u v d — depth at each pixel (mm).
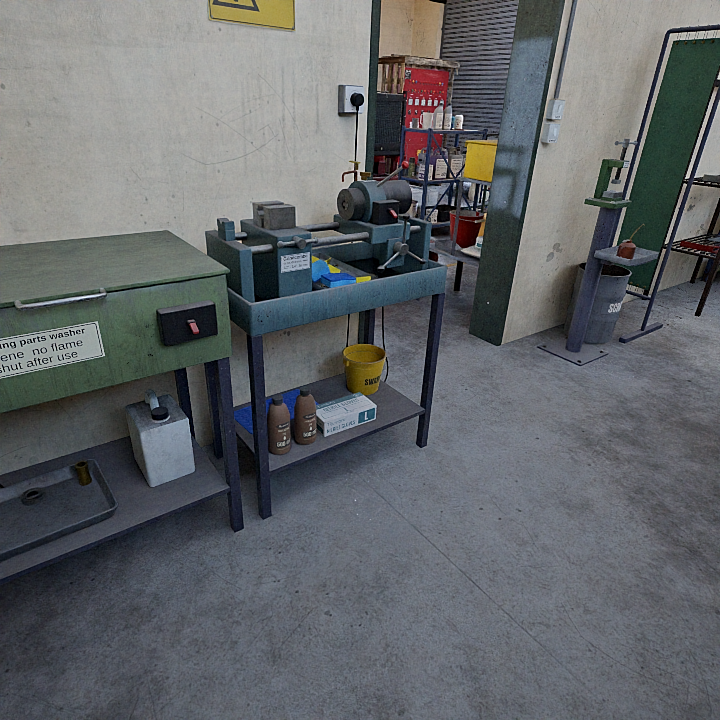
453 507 1856
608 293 3079
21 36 1298
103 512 1441
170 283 1235
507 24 8591
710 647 1411
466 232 3550
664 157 3048
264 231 1527
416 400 2520
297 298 1485
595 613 1489
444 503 1873
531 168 2676
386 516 1801
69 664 1295
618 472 2080
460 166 5488
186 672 1288
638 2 2676
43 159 1421
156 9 1443
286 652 1344
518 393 2626
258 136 1753
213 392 1911
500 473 2041
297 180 1905
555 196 2902
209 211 1753
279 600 1482
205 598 1478
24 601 1448
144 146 1557
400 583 1552
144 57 1470
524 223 2829
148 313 1230
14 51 1301
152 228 1663
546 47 2438
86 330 1160
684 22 2991
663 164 3061
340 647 1362
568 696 1275
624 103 2950
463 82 9582
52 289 1109
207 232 1582
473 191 8002
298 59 1734
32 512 1478
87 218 1541
